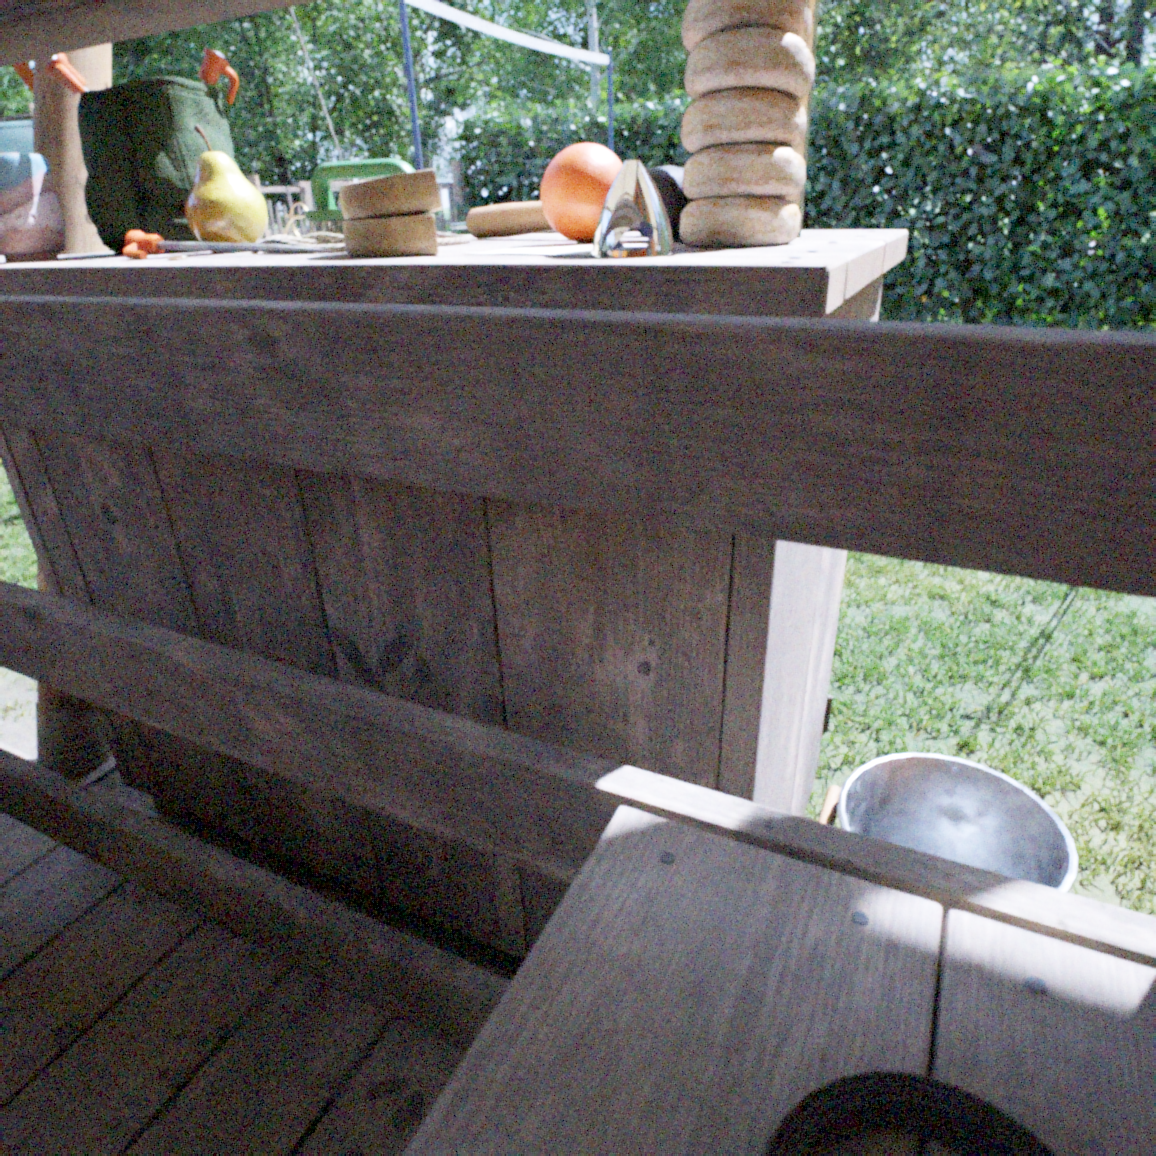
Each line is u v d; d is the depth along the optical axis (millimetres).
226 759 929
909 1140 262
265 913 739
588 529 553
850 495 320
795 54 513
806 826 426
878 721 1244
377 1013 836
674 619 553
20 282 725
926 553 316
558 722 648
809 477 324
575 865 499
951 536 308
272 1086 767
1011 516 295
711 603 533
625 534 541
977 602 1599
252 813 957
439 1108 277
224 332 440
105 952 913
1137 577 284
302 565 713
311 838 916
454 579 632
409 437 412
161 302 459
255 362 439
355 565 679
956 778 885
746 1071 286
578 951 335
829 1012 306
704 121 545
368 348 399
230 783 950
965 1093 255
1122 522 279
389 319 386
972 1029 297
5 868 1037
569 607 591
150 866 819
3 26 394
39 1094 763
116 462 777
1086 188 3831
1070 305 4143
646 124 4640
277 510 696
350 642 727
